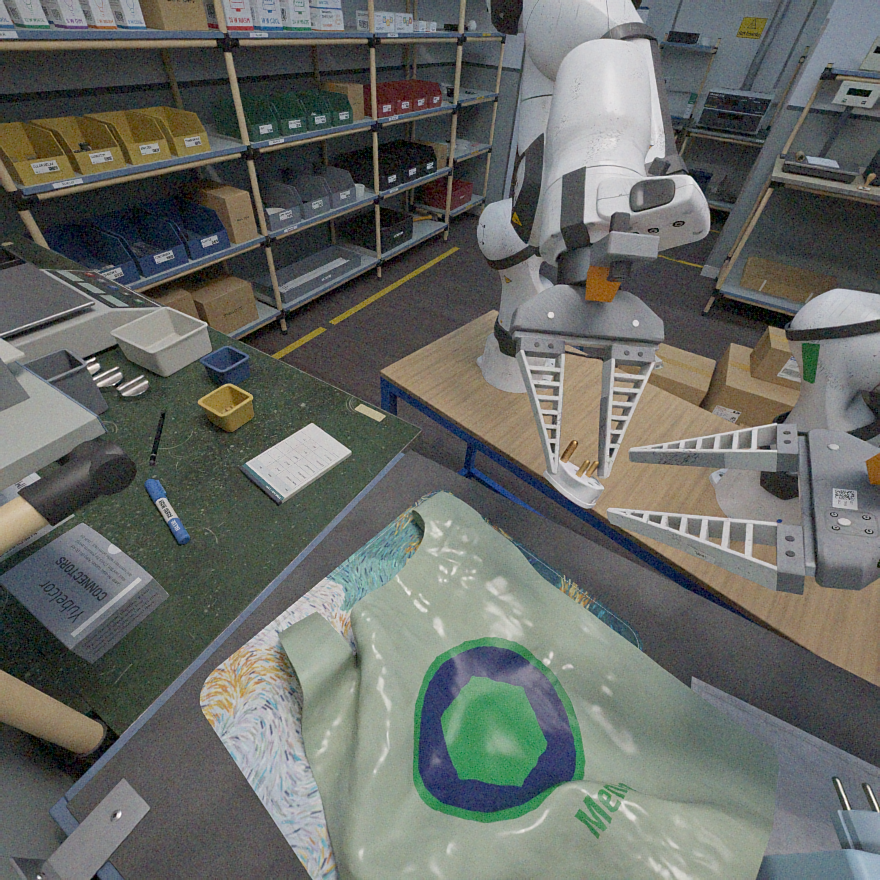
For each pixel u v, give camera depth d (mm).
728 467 344
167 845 336
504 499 593
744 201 3149
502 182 3956
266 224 2200
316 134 2172
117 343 930
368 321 2726
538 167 416
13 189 1345
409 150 2969
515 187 479
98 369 862
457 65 2891
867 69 2438
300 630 413
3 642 515
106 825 340
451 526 520
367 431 803
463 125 3856
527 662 439
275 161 2544
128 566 539
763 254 3263
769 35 3824
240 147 1878
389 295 2984
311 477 709
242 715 397
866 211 2856
